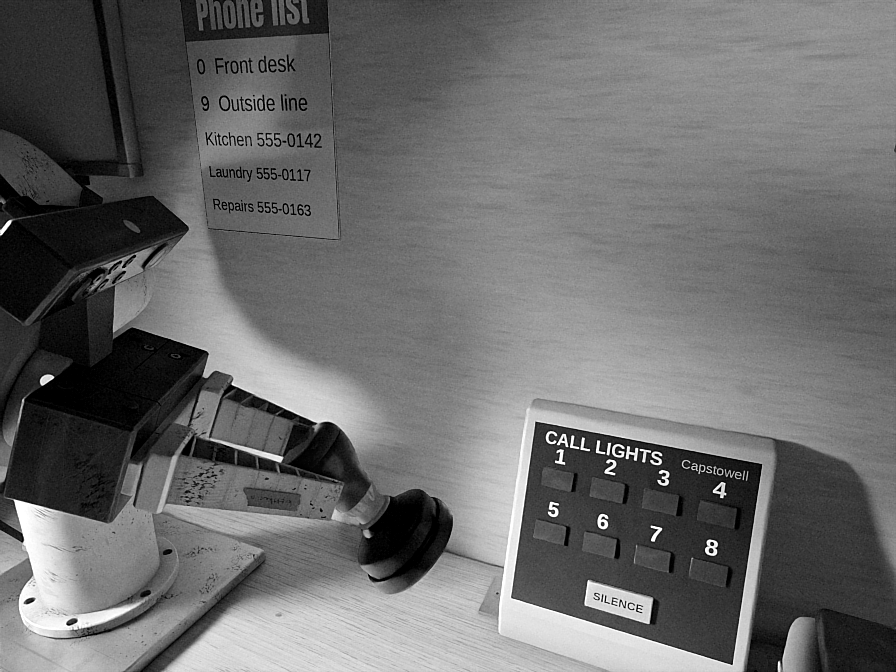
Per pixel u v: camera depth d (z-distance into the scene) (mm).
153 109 603
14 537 575
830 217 407
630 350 488
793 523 478
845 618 374
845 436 444
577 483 483
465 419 569
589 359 503
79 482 245
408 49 485
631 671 472
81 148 638
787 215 416
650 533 462
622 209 458
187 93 581
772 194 416
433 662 485
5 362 249
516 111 466
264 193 577
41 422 236
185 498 262
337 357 606
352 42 501
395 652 494
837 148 394
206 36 550
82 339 266
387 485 631
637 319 478
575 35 434
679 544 454
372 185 533
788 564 490
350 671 477
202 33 551
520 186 483
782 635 510
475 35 461
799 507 473
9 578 552
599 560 475
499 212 496
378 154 522
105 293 277
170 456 249
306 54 517
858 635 360
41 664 464
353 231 555
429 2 467
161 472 251
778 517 481
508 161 480
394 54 490
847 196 400
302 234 574
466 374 554
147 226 284
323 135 534
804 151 402
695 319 461
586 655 484
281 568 588
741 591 438
